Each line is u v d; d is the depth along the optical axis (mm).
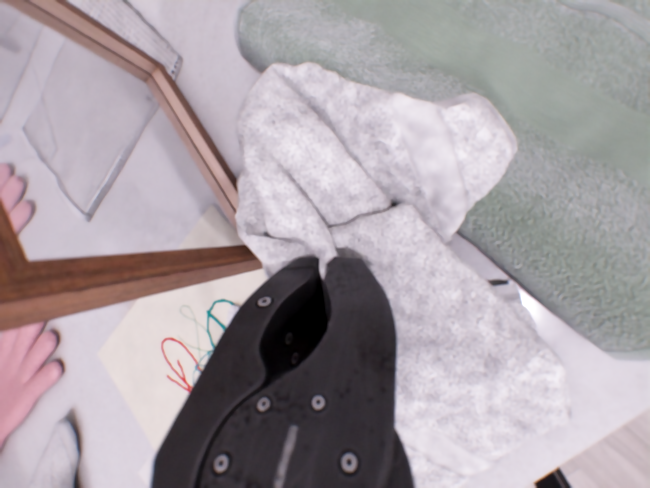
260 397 83
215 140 241
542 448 164
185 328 254
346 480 64
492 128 123
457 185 128
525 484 167
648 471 822
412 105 125
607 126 142
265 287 129
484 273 173
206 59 244
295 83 164
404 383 158
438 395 151
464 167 124
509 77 152
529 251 134
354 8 184
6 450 356
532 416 150
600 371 154
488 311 140
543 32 148
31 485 326
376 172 160
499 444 159
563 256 127
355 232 162
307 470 66
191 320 251
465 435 167
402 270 153
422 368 154
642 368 148
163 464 72
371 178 169
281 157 157
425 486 174
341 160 156
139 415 274
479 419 163
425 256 147
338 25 185
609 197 133
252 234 161
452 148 123
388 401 77
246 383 87
